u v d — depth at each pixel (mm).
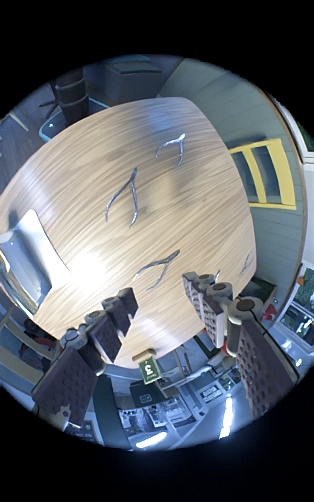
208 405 1937
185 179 205
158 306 273
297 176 231
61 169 136
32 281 165
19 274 152
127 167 171
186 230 237
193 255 259
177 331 335
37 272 166
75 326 226
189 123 162
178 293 279
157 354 358
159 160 180
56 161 127
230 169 227
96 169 157
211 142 191
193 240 248
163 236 226
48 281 179
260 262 1022
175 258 247
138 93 416
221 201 244
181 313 308
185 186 209
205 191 224
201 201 228
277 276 815
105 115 118
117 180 174
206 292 59
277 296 875
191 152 189
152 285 250
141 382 1972
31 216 139
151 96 499
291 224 470
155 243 225
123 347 292
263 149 347
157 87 360
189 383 3468
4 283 82
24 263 151
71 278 196
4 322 203
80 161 143
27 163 102
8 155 307
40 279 171
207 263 281
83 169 150
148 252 226
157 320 289
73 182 152
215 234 263
